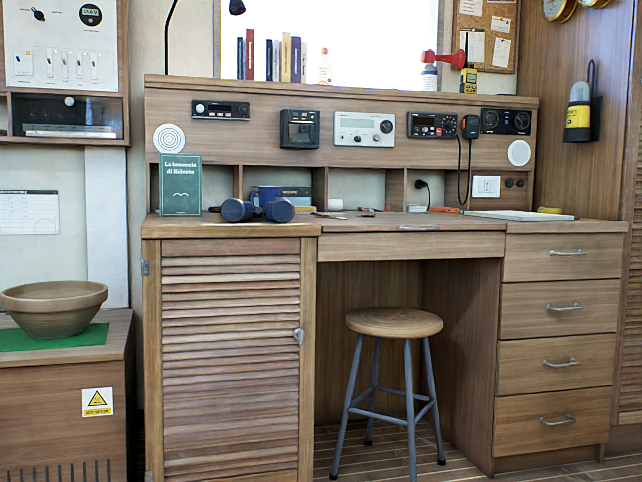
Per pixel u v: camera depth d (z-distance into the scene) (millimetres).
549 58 2096
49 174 1867
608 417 1796
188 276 1401
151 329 1384
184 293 1403
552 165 2088
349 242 1496
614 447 1887
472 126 2021
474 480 1710
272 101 1859
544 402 1723
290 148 1892
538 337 1706
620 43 1771
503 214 1790
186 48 1940
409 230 1524
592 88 1876
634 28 1720
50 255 1895
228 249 1414
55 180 1874
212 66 1969
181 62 1941
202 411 1444
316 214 1856
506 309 1651
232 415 1468
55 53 1696
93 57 1719
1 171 1828
